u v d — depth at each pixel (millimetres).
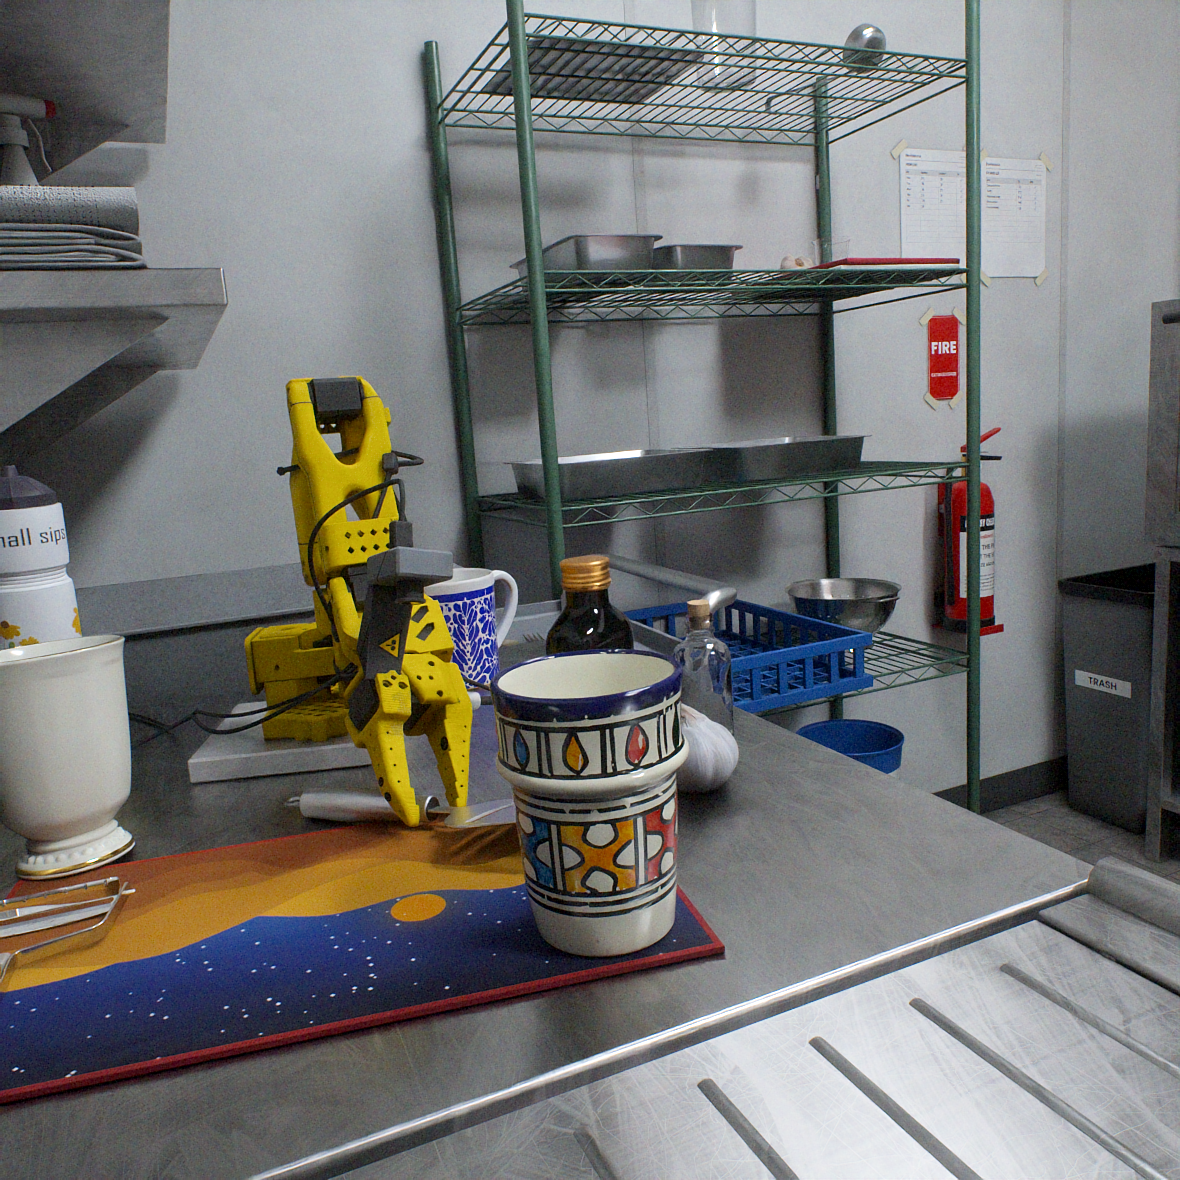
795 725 2321
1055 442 2546
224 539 1741
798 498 1692
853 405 2264
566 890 396
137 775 681
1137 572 2630
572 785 378
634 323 2010
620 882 393
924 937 407
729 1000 374
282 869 509
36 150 1420
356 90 1729
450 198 1793
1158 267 2616
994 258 2374
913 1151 297
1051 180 2420
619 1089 335
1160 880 413
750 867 481
